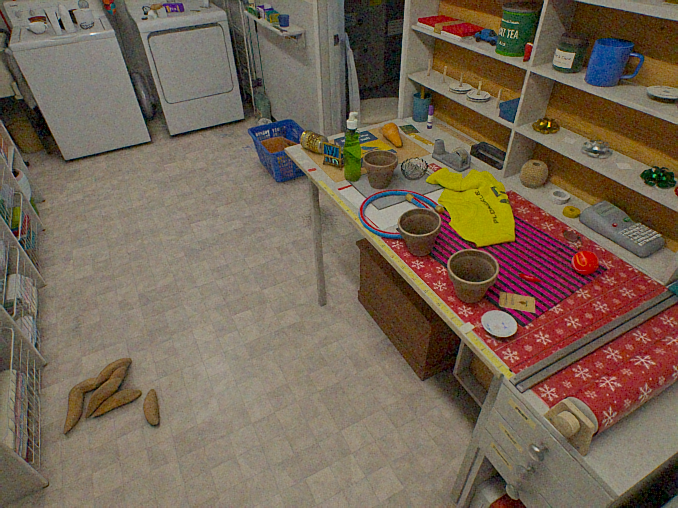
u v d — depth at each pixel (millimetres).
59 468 1668
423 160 1577
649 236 1151
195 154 3597
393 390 1878
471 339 961
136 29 3426
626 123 1159
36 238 2629
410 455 1664
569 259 1143
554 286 1070
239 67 4223
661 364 795
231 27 3990
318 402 1846
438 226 1102
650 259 1139
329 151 1520
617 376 780
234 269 2503
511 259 1150
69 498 1584
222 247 2659
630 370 788
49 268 2560
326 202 2997
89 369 2010
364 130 1782
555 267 1121
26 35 3140
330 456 1671
